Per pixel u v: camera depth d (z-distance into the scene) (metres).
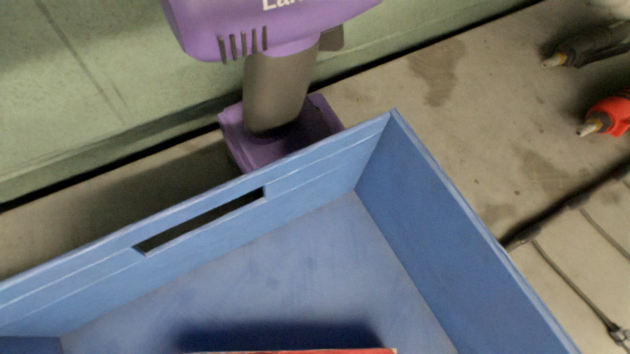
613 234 0.394
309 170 0.257
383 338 0.312
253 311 0.311
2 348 0.223
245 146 0.296
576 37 0.479
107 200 0.354
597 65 0.508
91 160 0.377
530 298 0.202
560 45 0.483
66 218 0.342
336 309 0.319
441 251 0.266
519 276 0.207
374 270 0.337
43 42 0.251
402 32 0.477
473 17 0.541
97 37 0.268
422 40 0.520
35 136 0.315
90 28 0.260
